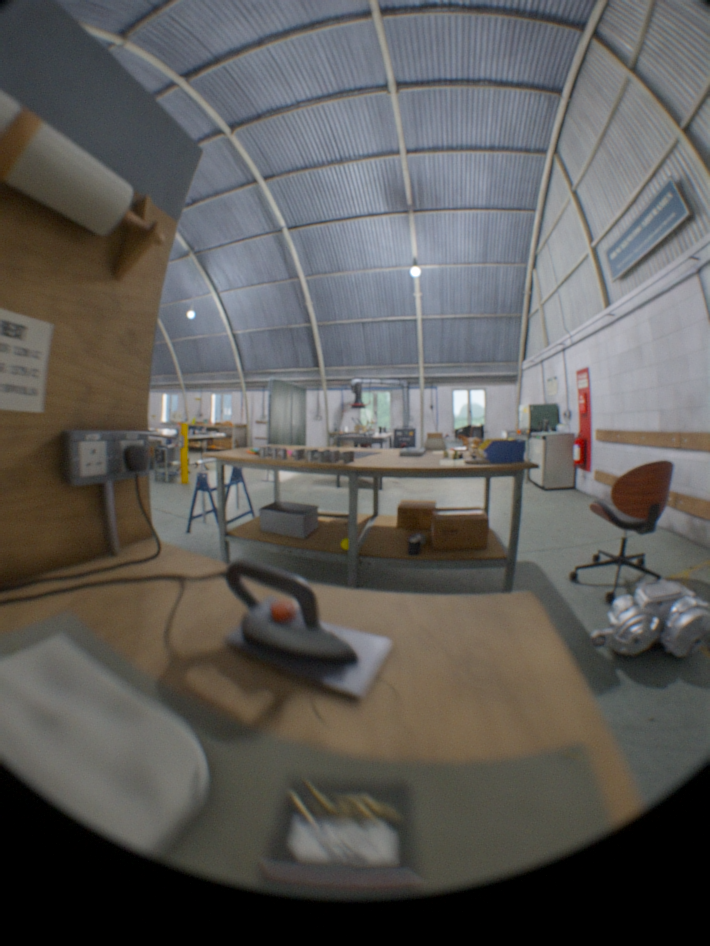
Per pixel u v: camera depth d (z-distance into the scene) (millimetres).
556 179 3519
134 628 237
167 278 6692
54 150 197
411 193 4589
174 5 919
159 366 8829
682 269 1442
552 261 4412
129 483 497
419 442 7391
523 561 1833
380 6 1470
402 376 7194
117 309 482
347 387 7988
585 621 970
